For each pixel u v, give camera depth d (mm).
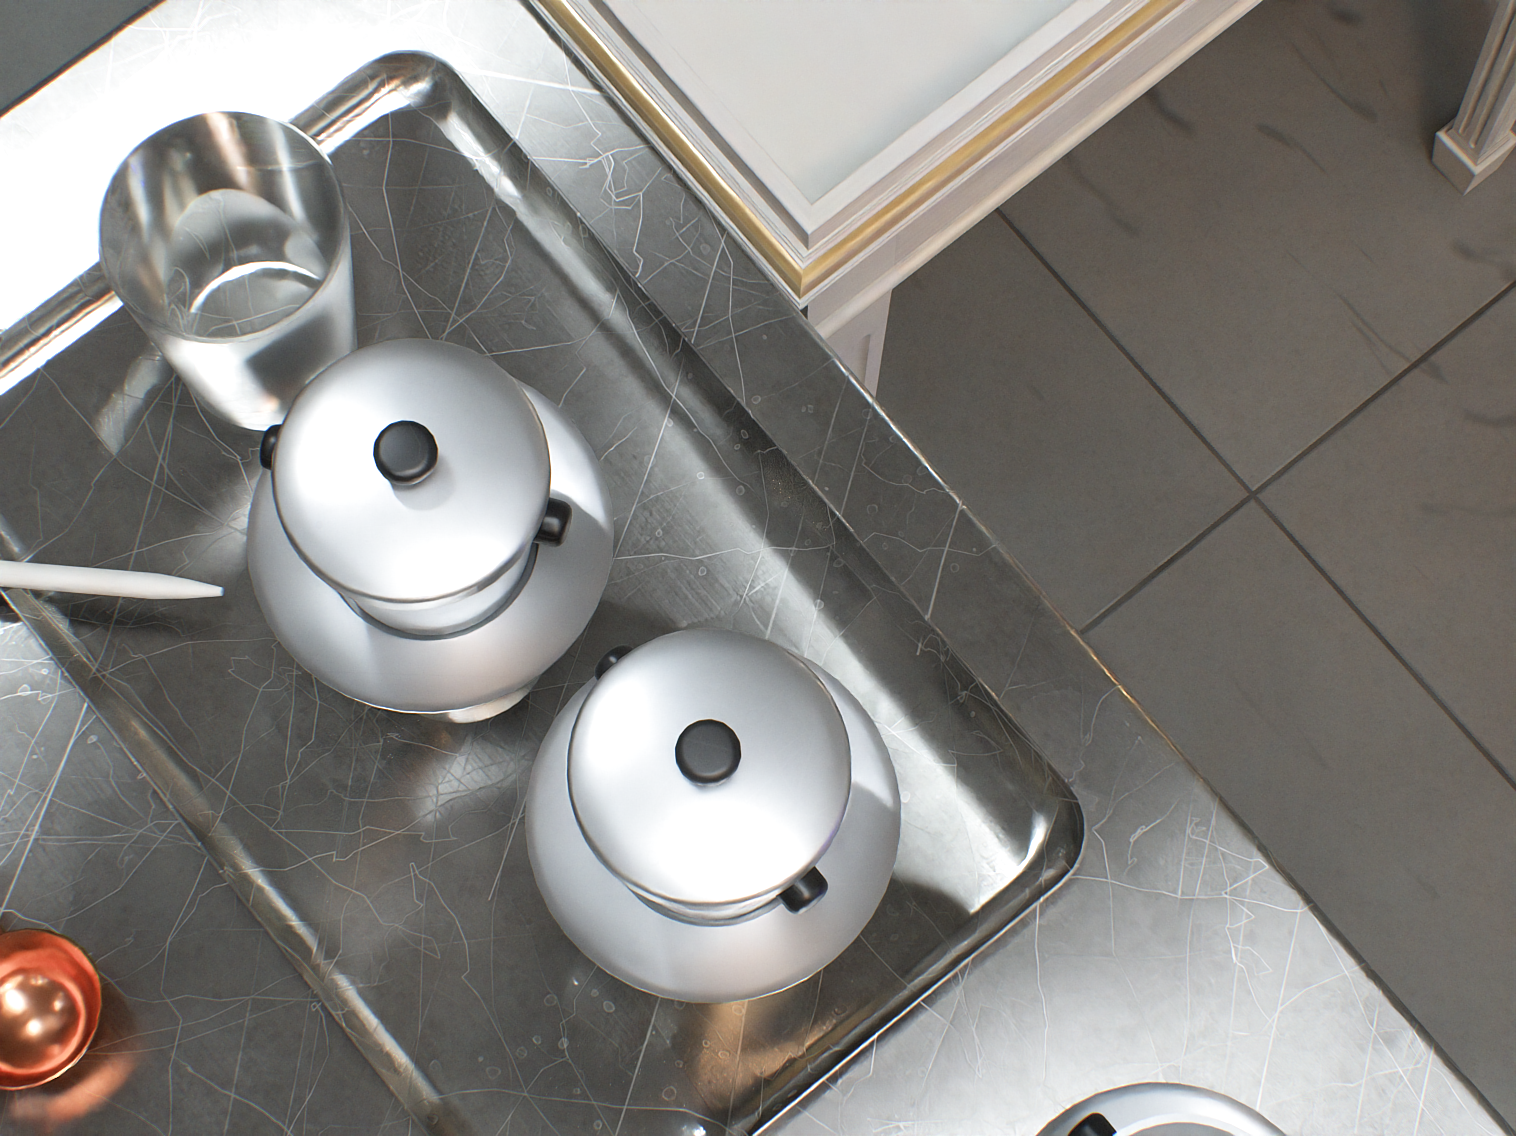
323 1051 1012
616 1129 1002
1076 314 2015
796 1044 1009
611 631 1044
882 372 2005
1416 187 2036
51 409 1064
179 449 1060
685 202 1086
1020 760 1029
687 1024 1011
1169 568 1972
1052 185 2037
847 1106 1007
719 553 1051
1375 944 1911
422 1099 1001
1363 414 1997
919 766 1032
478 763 1033
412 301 1073
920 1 1236
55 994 1013
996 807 1029
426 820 1028
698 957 918
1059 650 1045
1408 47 2061
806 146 1220
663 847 867
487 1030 1010
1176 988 1016
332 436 897
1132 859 1027
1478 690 1951
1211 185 2037
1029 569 1972
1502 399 1999
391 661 941
